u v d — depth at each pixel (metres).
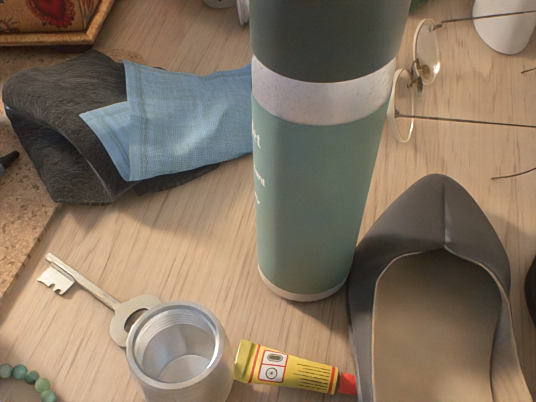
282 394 0.249
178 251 0.305
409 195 0.285
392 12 0.148
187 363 0.258
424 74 0.347
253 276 0.290
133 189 0.338
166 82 0.365
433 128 0.345
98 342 0.275
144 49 0.430
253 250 0.301
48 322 0.285
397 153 0.335
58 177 0.328
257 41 0.166
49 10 0.391
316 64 0.157
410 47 0.399
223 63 0.409
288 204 0.213
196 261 0.300
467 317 0.252
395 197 0.314
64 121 0.322
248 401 0.249
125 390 0.258
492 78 0.369
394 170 0.327
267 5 0.151
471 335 0.242
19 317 0.289
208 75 0.395
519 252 0.283
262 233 0.246
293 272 0.252
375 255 0.262
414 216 0.269
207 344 0.243
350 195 0.208
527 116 0.344
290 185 0.203
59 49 0.424
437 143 0.337
